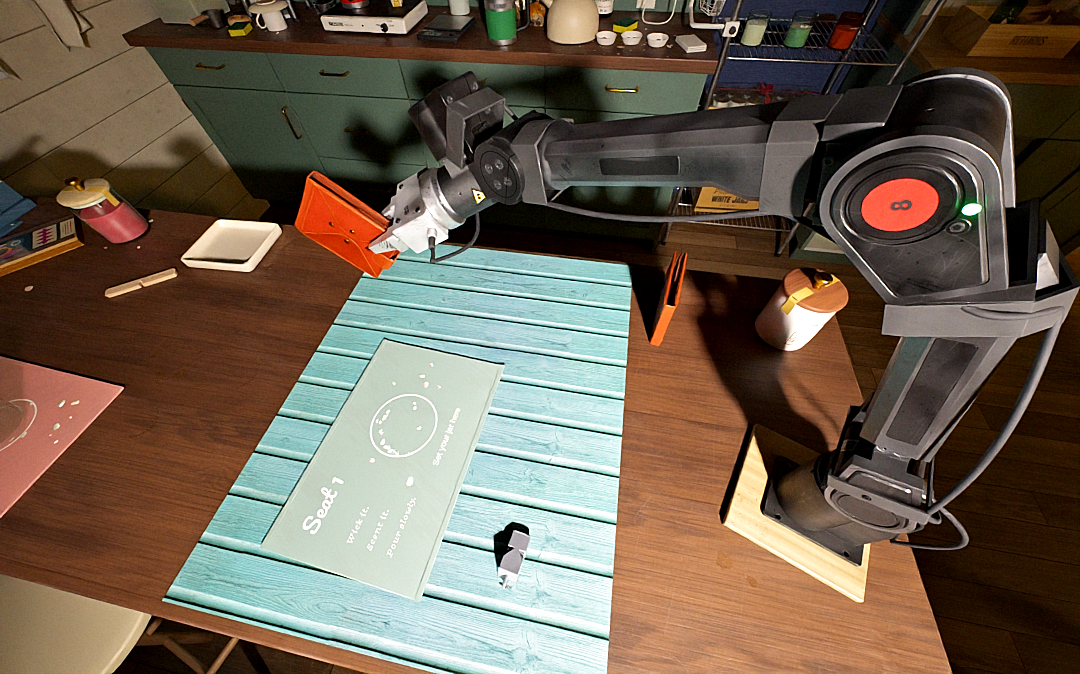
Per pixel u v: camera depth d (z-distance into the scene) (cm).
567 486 47.4
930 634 38.5
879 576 41.4
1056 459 136.6
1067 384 153.2
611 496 46.6
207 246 74.7
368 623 40.0
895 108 19.0
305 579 42.4
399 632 39.5
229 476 49.4
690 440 50.5
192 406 55.3
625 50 131.8
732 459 49.0
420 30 148.5
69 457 51.4
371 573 42.3
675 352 58.5
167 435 52.8
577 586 41.4
